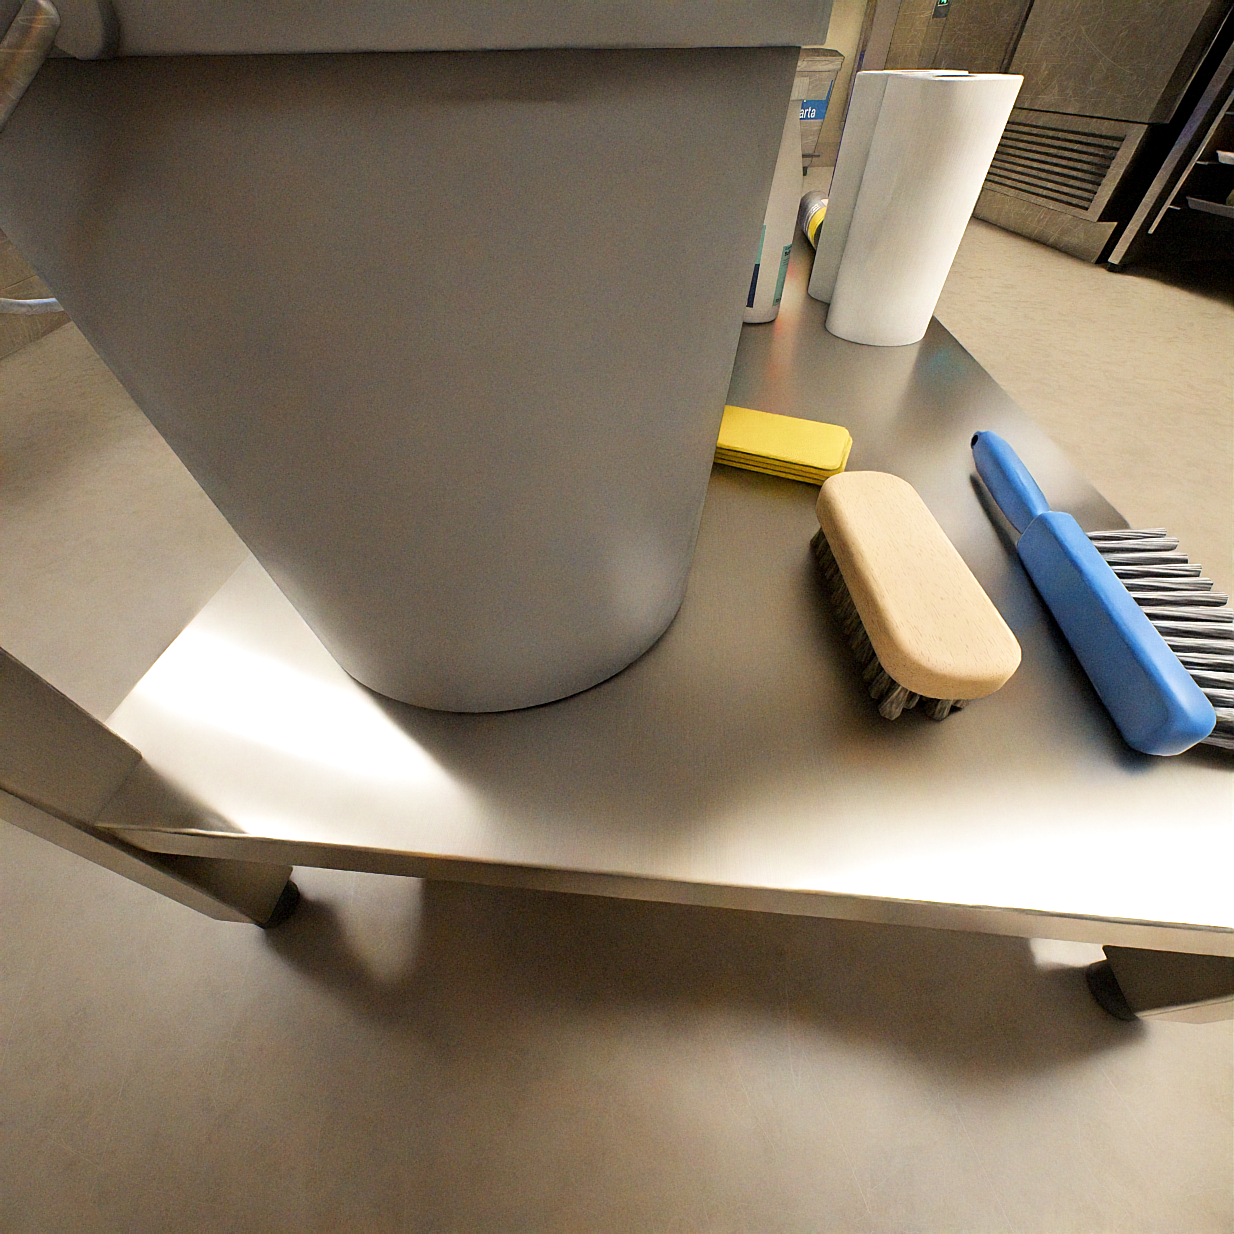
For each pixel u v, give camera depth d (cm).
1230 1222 28.8
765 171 16.9
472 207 11.9
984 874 22.4
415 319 13.2
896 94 49.6
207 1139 31.5
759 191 17.1
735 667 30.1
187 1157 31.0
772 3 12.1
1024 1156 30.6
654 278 15.1
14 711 21.1
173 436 18.0
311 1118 32.1
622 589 24.5
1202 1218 28.9
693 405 20.2
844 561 30.4
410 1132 31.6
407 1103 32.5
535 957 37.6
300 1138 31.5
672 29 10.8
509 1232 28.9
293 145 10.5
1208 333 116.5
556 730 27.4
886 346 62.1
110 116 10.3
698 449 22.6
